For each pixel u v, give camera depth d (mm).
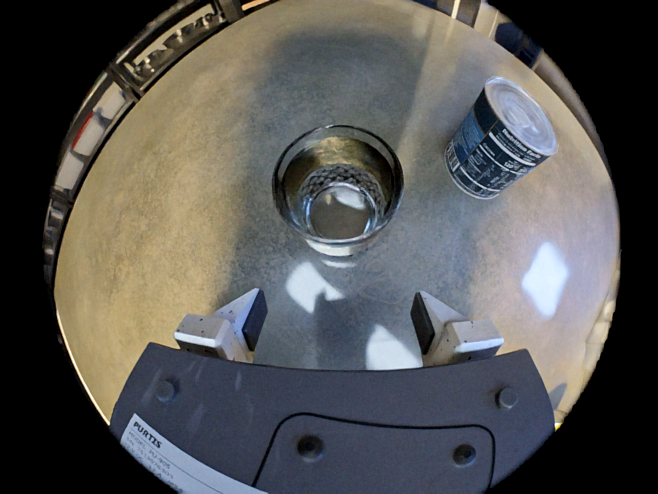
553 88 305
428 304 84
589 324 184
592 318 184
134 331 237
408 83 266
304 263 236
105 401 218
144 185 273
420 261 227
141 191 272
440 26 296
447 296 219
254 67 293
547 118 129
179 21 1096
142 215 264
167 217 259
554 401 171
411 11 310
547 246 216
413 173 243
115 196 278
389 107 260
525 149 129
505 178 177
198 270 243
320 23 308
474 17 282
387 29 294
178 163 272
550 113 247
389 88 266
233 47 314
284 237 242
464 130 185
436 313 77
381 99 263
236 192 255
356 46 287
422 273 225
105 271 257
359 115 260
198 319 65
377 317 222
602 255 198
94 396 220
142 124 301
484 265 221
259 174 256
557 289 205
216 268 242
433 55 276
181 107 294
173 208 260
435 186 239
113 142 308
